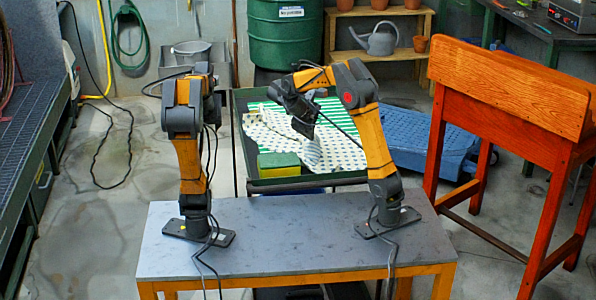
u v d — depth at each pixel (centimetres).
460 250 268.0
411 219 157.2
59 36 352.4
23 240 256.9
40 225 282.5
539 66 236.9
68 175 326.6
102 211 295.0
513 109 199.1
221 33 417.1
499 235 277.8
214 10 407.3
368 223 150.4
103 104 415.7
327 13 404.9
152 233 152.6
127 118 394.2
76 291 240.5
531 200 305.0
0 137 294.3
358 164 185.2
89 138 367.9
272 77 390.1
